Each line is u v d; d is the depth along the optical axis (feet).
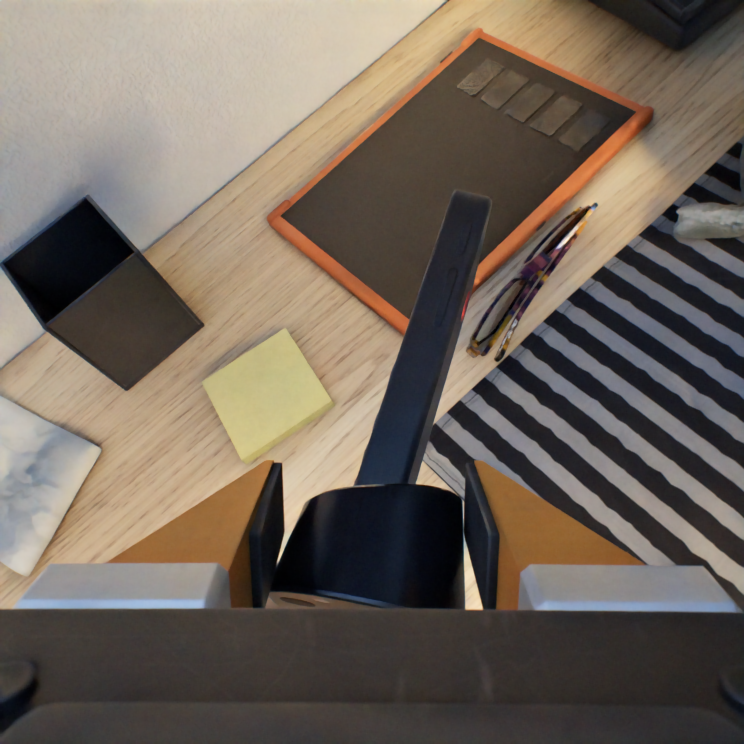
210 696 0.230
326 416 1.535
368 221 1.714
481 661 0.246
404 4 1.997
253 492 0.447
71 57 1.474
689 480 1.289
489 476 0.474
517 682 0.236
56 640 0.258
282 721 0.164
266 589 0.434
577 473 1.343
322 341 1.630
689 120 1.666
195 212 1.929
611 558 0.363
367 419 1.507
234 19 1.669
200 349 1.706
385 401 0.533
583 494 1.322
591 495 1.318
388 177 1.764
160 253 1.889
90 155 1.641
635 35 1.834
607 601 0.304
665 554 1.241
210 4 1.606
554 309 1.521
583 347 1.460
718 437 1.312
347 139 1.917
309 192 1.807
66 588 0.315
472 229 0.611
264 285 1.751
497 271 1.602
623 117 1.669
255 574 0.414
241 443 1.522
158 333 1.641
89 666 0.245
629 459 1.332
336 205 1.764
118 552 1.505
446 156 1.749
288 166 1.924
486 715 0.168
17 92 1.447
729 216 1.408
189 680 0.237
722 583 1.199
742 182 1.409
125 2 1.478
